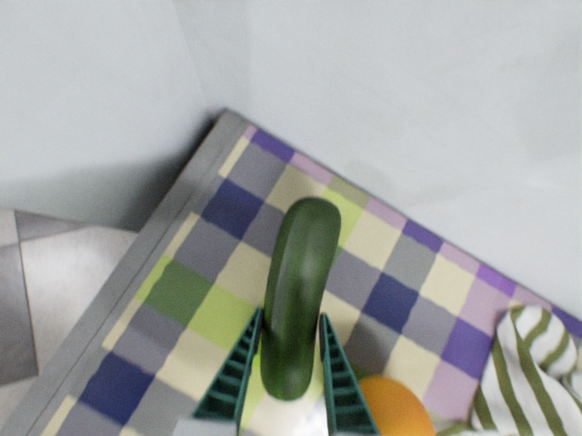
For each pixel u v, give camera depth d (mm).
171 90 207
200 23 166
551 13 79
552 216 154
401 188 216
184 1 156
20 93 116
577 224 149
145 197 260
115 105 166
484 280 249
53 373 199
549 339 242
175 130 243
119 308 211
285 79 171
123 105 172
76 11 118
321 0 112
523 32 87
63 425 195
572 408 203
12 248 876
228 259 225
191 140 282
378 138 174
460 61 105
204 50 189
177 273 219
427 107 132
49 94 127
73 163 161
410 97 133
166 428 201
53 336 855
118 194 218
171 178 288
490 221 191
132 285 214
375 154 193
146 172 238
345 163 228
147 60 170
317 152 237
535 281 237
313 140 222
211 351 214
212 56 191
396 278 240
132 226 268
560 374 242
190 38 185
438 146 152
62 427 195
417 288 241
